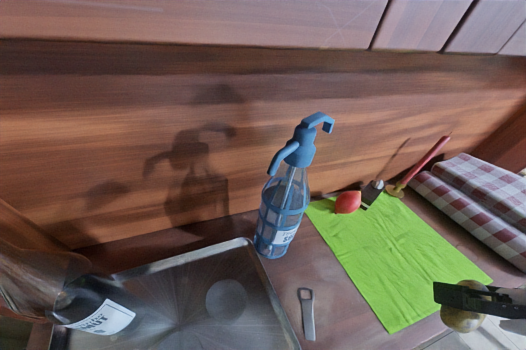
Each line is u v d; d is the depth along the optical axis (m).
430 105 0.502
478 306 0.205
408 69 0.396
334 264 0.494
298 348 0.352
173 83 0.278
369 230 0.576
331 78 0.354
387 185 0.712
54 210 0.366
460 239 0.585
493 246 0.547
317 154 0.498
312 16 0.076
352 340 0.389
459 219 0.600
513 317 0.206
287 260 0.490
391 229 0.586
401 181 0.659
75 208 0.378
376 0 0.080
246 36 0.074
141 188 0.395
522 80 0.555
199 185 0.442
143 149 0.336
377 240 0.555
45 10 0.054
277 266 0.477
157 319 0.379
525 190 0.576
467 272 0.512
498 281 0.504
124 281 0.419
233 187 0.485
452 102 0.523
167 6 0.062
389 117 0.484
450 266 0.520
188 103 0.305
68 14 0.056
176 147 0.353
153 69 0.259
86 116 0.273
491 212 0.575
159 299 0.403
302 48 0.085
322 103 0.388
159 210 0.458
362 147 0.539
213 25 0.069
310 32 0.080
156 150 0.345
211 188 0.461
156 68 0.259
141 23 0.062
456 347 1.193
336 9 0.077
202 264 0.460
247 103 0.337
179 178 0.408
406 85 0.426
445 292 0.260
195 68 0.274
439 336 1.224
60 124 0.270
